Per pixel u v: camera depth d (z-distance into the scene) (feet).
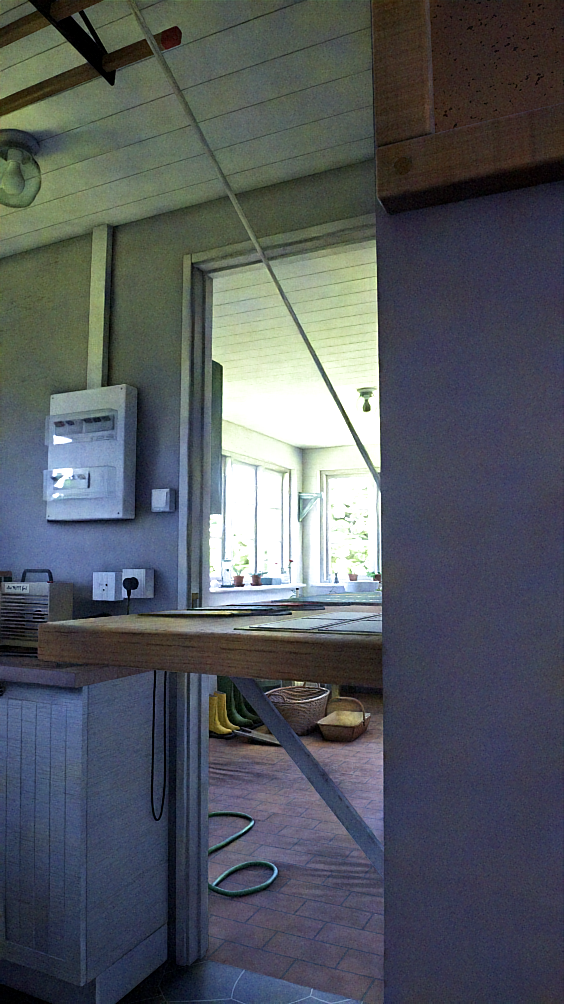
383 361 0.886
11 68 4.816
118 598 6.668
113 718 5.678
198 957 6.205
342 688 19.910
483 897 0.776
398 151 0.846
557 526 0.780
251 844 8.893
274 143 5.780
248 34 4.535
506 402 0.816
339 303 9.410
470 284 0.846
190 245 6.765
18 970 5.644
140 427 6.827
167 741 6.350
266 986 5.774
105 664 1.136
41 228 7.247
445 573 0.829
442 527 0.836
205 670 1.052
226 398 14.799
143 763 6.010
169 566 6.538
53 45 4.603
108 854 5.528
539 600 0.781
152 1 4.240
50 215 6.961
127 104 5.252
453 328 0.851
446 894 0.794
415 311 0.874
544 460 0.792
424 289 0.871
